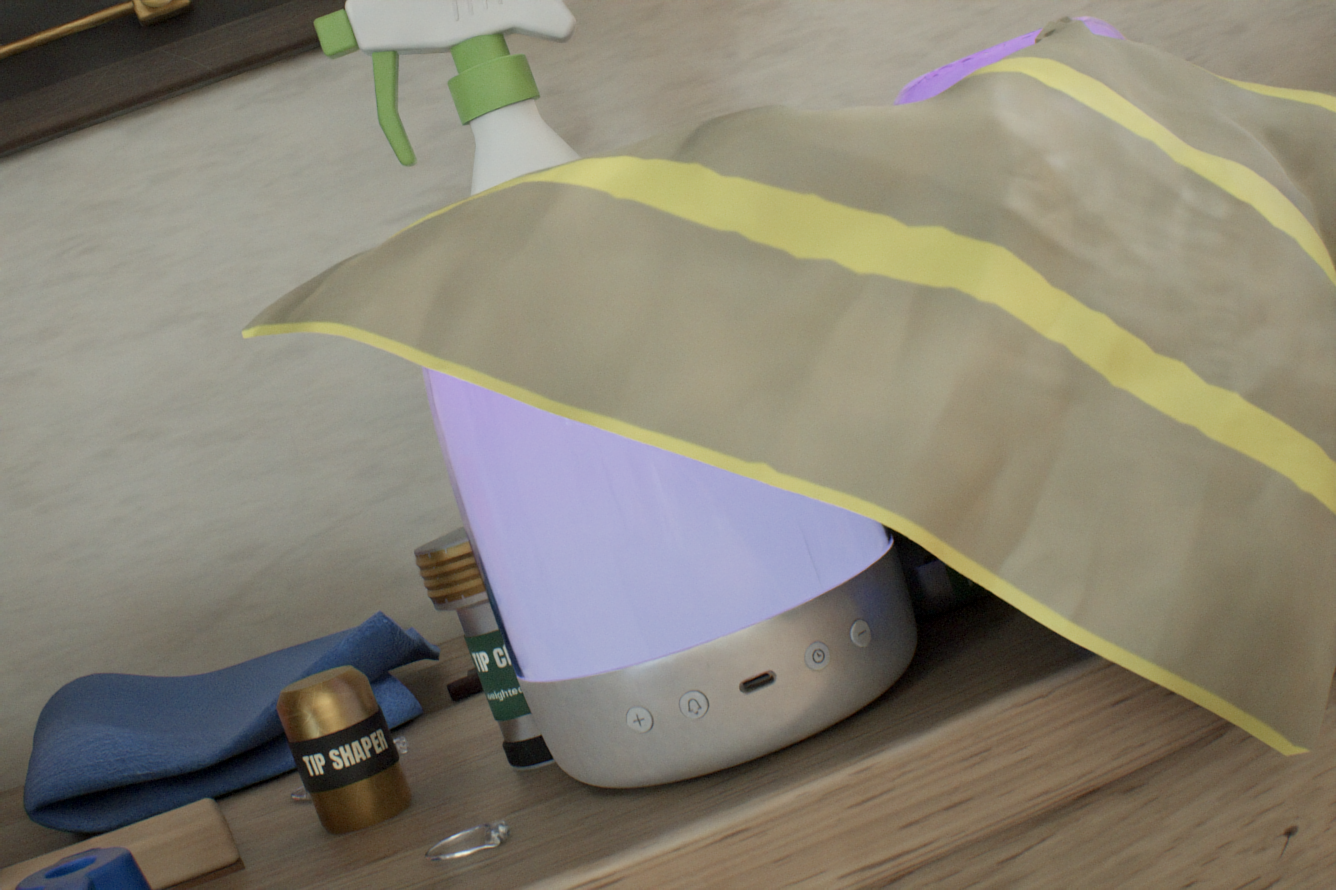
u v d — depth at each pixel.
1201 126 0.520
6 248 0.887
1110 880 0.474
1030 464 0.441
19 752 0.859
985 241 0.463
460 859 0.496
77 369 0.882
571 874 0.452
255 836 0.602
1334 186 0.528
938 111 0.478
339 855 0.542
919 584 0.576
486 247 0.499
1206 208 0.490
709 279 0.483
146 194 0.894
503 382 0.475
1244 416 0.459
